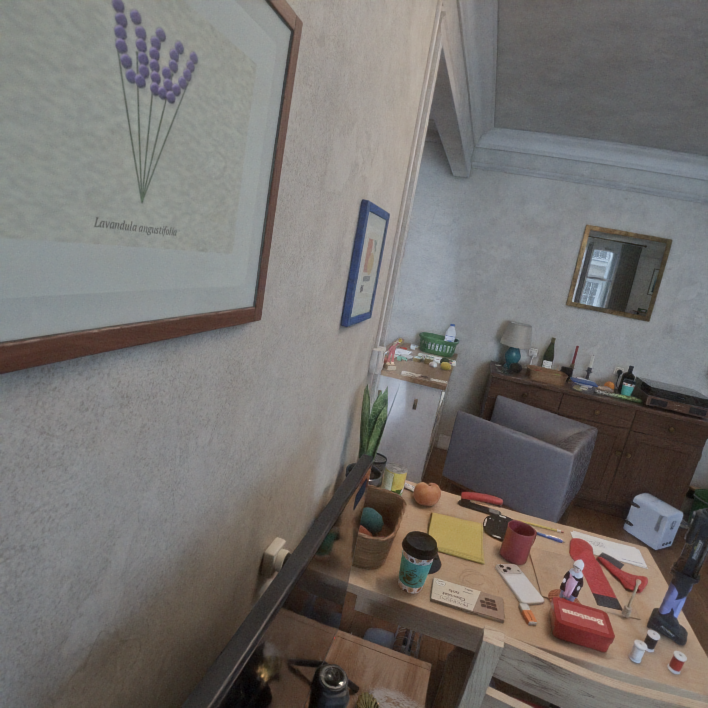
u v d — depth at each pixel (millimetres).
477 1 1671
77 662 444
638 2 1525
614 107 2491
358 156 939
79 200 324
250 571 879
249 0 453
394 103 1104
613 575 1274
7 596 347
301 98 642
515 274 3520
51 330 327
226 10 423
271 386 779
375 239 1173
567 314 3459
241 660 405
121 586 493
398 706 869
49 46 271
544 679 696
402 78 1121
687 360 3265
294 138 652
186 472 577
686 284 3185
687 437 2937
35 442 348
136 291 404
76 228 327
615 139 3005
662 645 1024
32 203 289
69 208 317
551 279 3450
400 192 1387
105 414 417
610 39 1812
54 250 314
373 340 1496
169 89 381
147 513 514
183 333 478
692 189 3070
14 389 321
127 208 370
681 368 3286
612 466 3109
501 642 718
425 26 1222
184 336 510
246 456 744
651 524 2845
